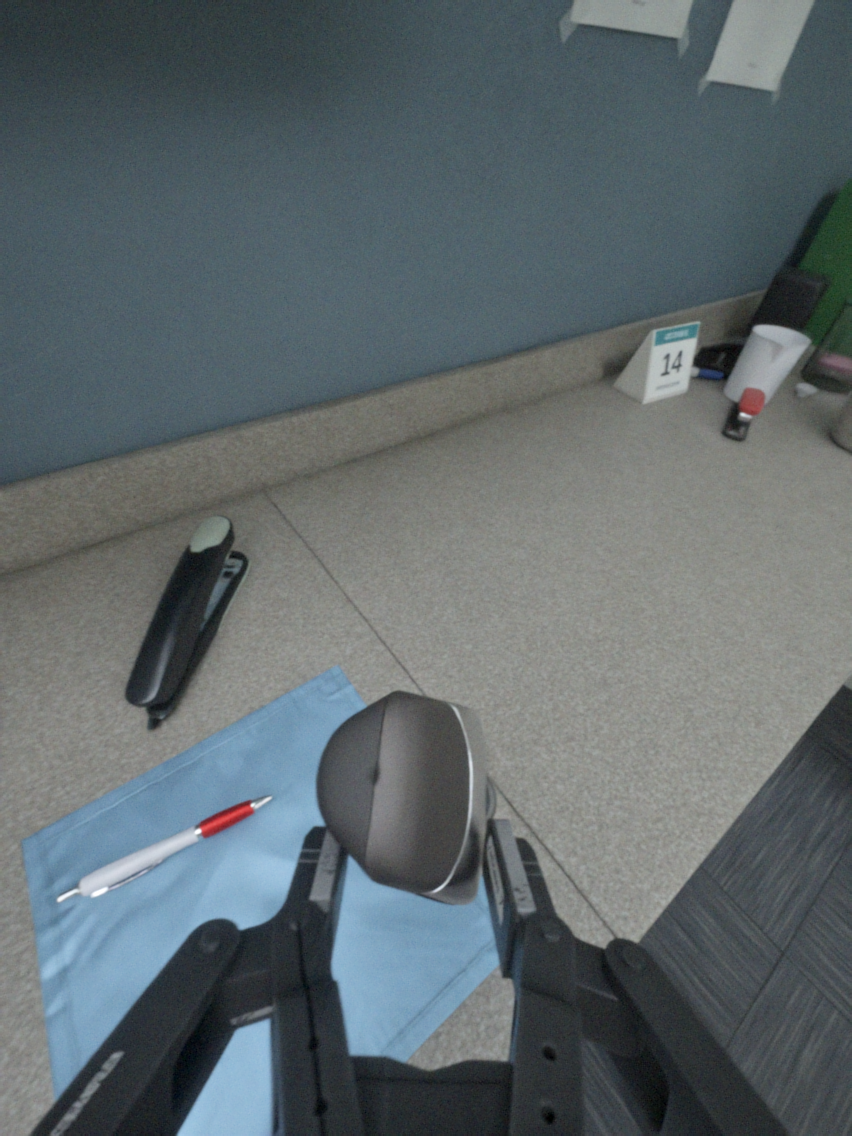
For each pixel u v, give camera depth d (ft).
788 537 2.064
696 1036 0.313
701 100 2.258
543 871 1.115
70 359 1.420
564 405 2.798
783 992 3.291
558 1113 0.254
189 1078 0.317
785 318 3.387
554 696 1.441
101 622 1.517
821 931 3.554
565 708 1.415
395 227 1.759
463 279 2.077
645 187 2.388
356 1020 0.916
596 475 2.302
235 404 1.809
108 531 1.751
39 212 1.198
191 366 1.633
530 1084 0.266
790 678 1.546
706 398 2.999
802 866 3.854
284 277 1.636
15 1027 0.880
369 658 1.491
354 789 0.408
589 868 1.126
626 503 2.158
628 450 2.487
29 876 1.039
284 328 1.743
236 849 1.102
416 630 1.579
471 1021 0.928
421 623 1.601
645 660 1.557
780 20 2.231
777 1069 3.023
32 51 1.043
